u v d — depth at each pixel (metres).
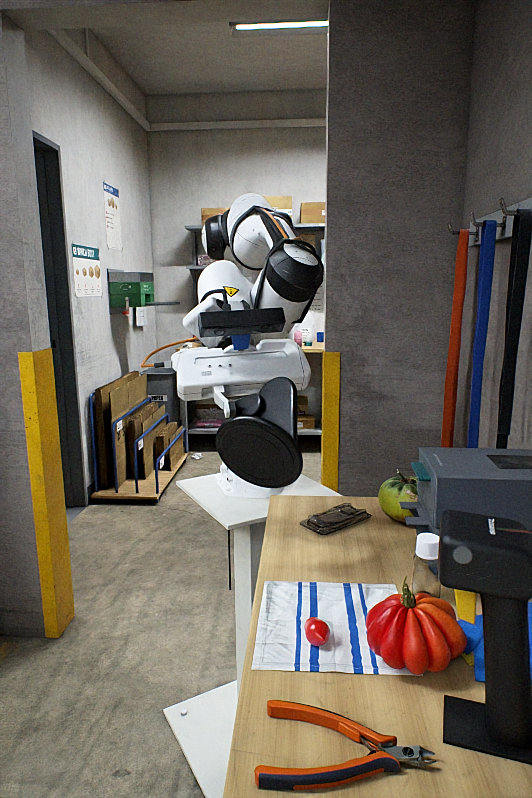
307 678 0.544
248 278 1.317
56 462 2.030
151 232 4.716
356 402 1.805
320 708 0.488
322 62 3.877
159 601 2.301
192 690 1.789
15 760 1.528
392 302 1.734
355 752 0.457
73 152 3.111
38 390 1.889
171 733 1.616
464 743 0.460
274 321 0.778
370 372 1.782
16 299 1.817
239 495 1.406
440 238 1.686
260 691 0.527
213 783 1.438
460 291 1.491
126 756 1.538
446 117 1.618
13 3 1.640
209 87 4.338
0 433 1.916
